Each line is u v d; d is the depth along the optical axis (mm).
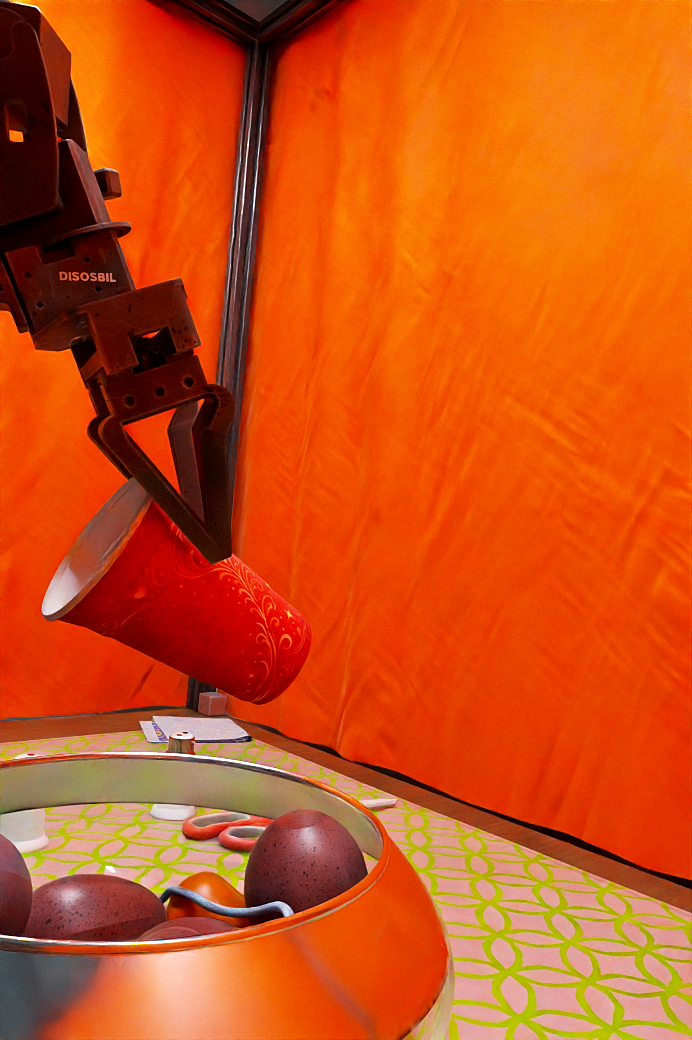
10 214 308
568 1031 405
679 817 636
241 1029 231
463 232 867
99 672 1042
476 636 795
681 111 685
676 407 663
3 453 960
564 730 726
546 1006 427
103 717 1019
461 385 848
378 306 956
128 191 1057
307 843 362
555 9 800
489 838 683
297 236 1095
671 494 659
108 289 330
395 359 926
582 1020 416
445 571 841
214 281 1148
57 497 1004
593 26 769
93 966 231
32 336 324
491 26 862
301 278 1083
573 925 528
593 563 720
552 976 459
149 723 997
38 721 969
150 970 233
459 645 813
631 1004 436
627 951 497
